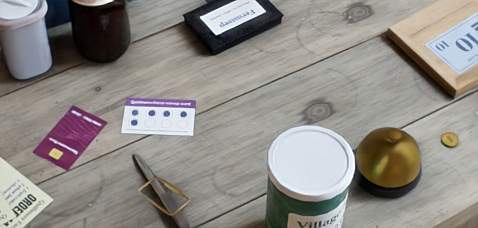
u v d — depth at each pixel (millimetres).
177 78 1174
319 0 1269
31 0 1101
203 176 1078
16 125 1120
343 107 1148
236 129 1123
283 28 1234
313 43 1217
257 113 1139
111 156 1093
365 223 1040
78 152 1095
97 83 1166
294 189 887
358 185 1073
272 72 1183
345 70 1187
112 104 1145
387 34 1225
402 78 1181
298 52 1206
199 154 1098
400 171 1039
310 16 1249
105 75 1175
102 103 1145
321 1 1268
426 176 1083
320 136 931
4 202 1045
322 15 1251
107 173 1077
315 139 928
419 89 1169
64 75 1174
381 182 1047
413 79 1180
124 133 1116
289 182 894
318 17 1248
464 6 1262
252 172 1083
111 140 1109
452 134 1120
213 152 1100
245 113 1139
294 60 1197
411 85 1173
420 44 1213
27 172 1076
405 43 1197
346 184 896
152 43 1212
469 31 1230
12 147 1099
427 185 1074
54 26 1228
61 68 1181
